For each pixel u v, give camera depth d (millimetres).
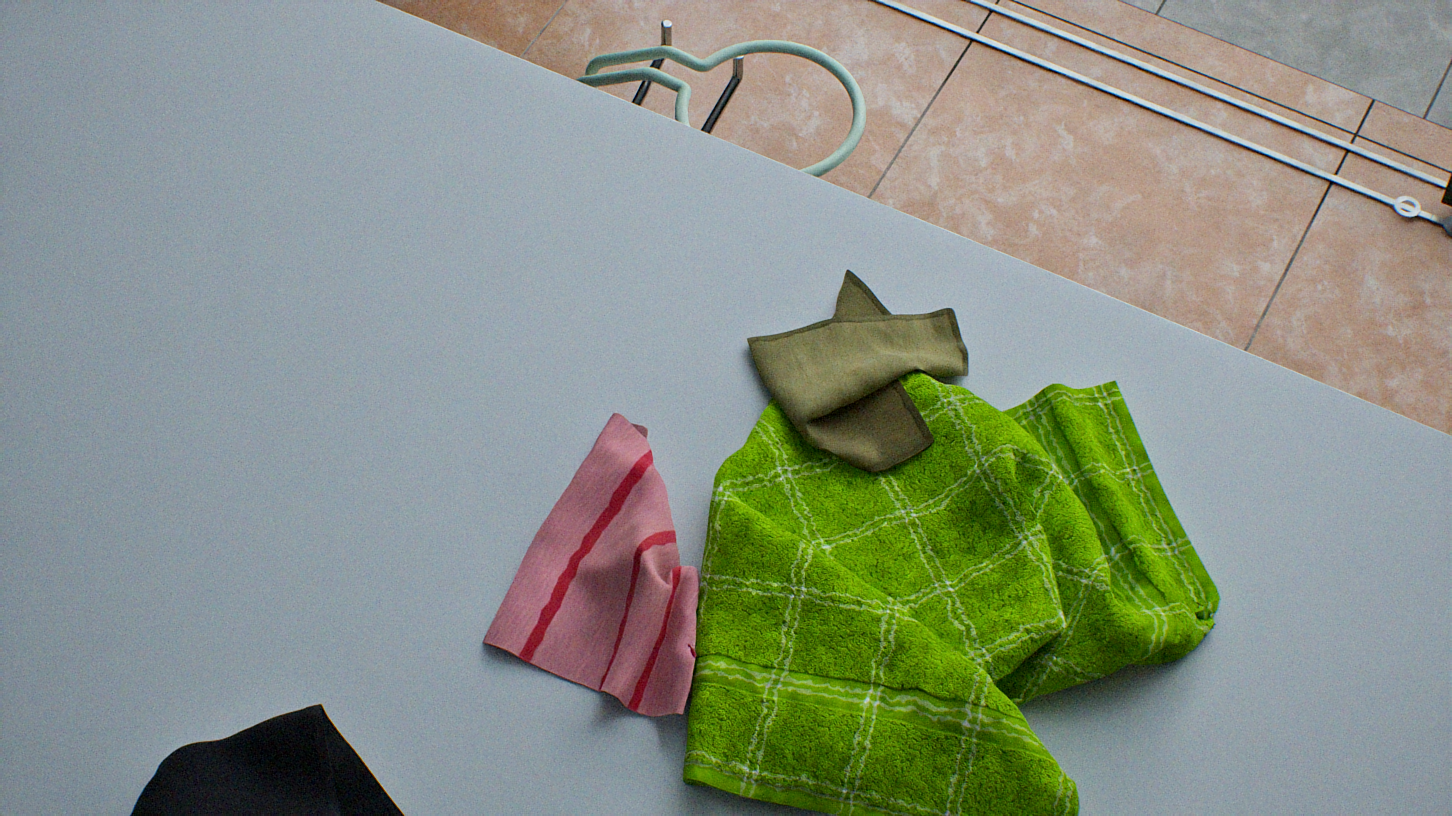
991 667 1219
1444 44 2626
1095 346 1369
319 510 1304
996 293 1389
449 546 1292
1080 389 1346
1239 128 2555
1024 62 2604
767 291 1389
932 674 1208
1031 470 1287
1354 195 2505
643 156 1444
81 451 1324
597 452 1309
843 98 2573
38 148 1445
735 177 1436
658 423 1337
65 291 1385
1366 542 1297
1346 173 2522
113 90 1471
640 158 1443
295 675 1248
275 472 1318
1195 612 1262
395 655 1255
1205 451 1330
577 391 1349
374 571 1283
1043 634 1225
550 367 1358
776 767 1203
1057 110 2566
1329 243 2469
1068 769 1221
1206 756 1226
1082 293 1390
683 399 1346
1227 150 2538
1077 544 1263
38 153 1443
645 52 1966
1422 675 1252
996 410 1312
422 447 1327
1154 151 2536
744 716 1215
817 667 1225
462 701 1241
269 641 1259
